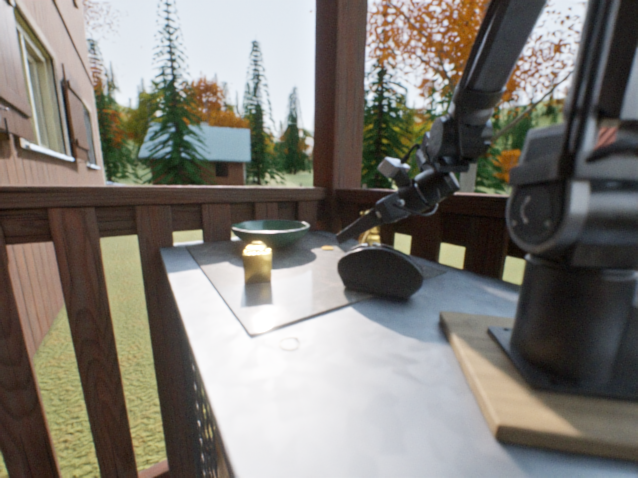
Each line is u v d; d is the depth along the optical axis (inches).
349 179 33.32
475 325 10.48
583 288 6.81
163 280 24.29
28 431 20.45
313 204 32.42
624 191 6.34
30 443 20.64
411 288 13.35
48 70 99.34
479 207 18.95
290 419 6.71
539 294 7.63
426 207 18.07
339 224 33.65
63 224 19.66
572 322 7.04
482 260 19.29
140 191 21.98
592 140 6.14
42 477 21.44
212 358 8.96
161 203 23.03
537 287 7.69
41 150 71.24
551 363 7.47
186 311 12.15
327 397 7.44
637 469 5.56
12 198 17.79
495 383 7.38
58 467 22.28
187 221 25.35
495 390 7.12
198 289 14.65
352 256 14.51
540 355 7.67
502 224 17.98
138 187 21.87
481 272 19.43
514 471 5.53
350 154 32.71
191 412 26.16
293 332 10.66
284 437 6.22
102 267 21.52
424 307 13.09
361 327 11.14
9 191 17.65
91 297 21.40
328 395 7.51
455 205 20.39
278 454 5.82
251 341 9.98
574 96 5.83
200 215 25.93
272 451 5.88
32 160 69.45
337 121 30.75
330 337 10.37
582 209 6.26
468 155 15.32
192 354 9.37
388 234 26.46
